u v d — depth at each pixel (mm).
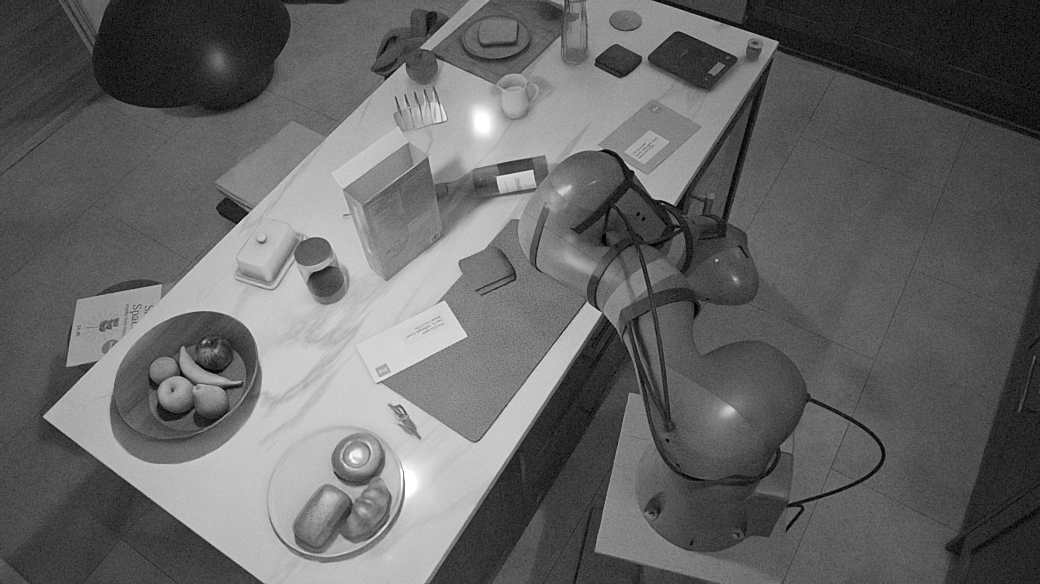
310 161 1982
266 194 2085
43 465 2510
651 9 2280
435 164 1956
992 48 2958
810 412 2501
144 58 897
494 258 1760
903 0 3014
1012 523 1828
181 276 2932
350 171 1564
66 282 2940
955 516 2287
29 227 3111
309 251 1629
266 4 970
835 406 2509
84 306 2065
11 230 3107
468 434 1527
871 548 2246
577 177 1222
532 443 1838
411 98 2102
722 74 2077
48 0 4028
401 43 2550
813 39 3422
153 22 894
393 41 2619
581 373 1978
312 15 3832
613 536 1387
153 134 3391
